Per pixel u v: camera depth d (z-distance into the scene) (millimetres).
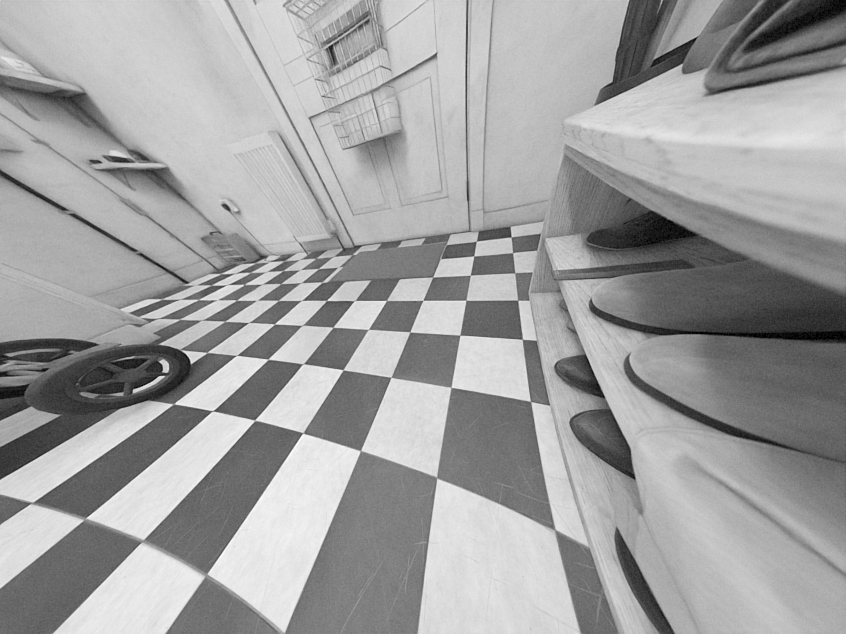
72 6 1272
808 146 108
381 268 1243
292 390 680
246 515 464
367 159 1236
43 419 873
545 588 318
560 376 440
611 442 332
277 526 435
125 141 1682
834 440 179
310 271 1511
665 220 395
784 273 240
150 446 663
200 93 1301
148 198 1759
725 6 288
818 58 157
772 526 175
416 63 946
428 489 407
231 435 614
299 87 1122
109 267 1623
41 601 486
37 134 1519
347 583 361
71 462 697
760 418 189
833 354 194
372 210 1457
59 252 1516
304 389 670
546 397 479
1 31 1470
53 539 557
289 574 388
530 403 477
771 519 174
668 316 265
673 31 806
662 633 247
